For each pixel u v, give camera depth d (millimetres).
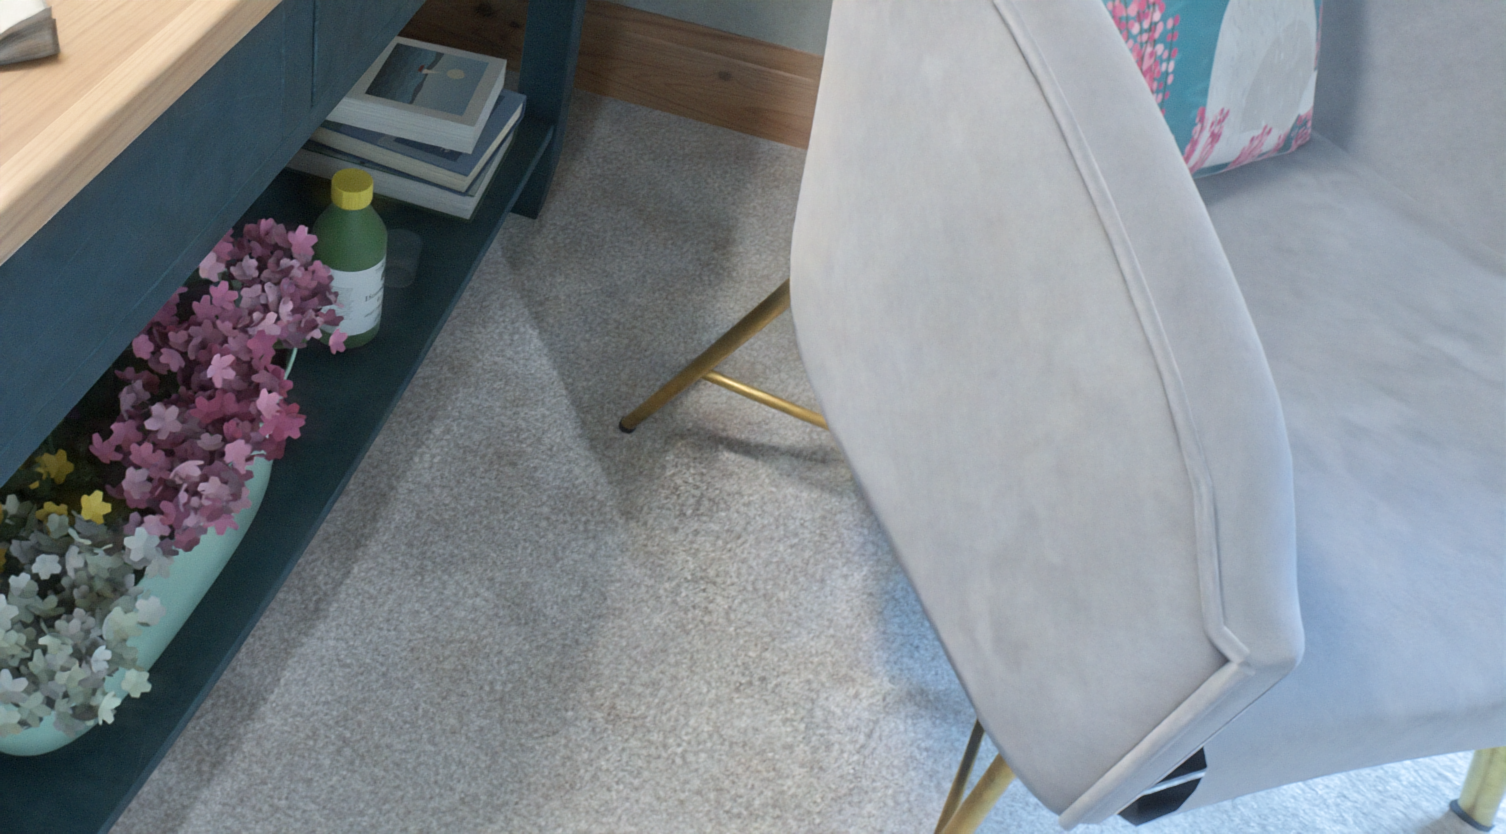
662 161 1483
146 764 674
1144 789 403
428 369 1187
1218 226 661
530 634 910
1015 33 465
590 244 1349
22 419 441
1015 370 471
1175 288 381
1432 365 523
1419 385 510
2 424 429
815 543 965
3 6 444
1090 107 434
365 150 1183
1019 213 469
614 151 1503
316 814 767
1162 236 394
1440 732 401
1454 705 393
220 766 805
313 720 844
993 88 486
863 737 776
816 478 1033
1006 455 474
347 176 961
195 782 792
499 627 918
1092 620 396
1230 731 386
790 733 793
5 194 356
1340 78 729
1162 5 614
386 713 848
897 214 579
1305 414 502
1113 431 396
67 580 605
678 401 1135
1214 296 375
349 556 989
